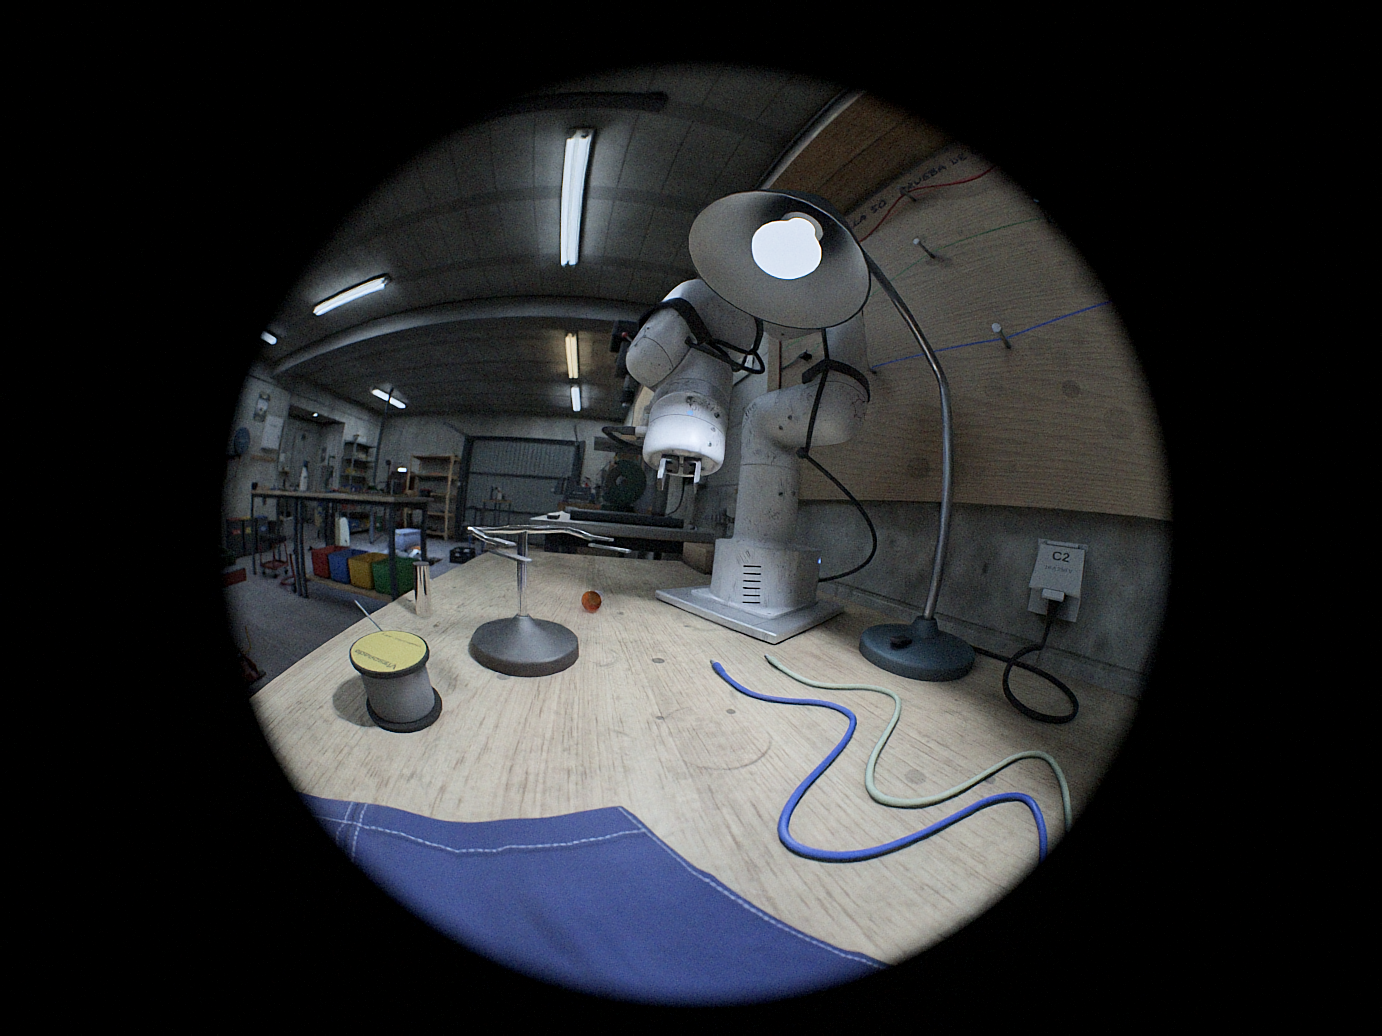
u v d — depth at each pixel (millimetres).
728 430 1069
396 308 1288
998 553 246
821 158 232
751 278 228
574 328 2235
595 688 184
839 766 116
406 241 611
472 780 74
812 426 320
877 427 430
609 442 902
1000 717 113
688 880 52
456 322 1700
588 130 354
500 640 186
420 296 1313
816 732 150
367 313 1085
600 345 3006
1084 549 109
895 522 422
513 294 1794
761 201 155
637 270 1721
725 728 157
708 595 408
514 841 51
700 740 144
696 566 682
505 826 57
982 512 272
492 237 1016
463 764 81
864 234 350
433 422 4750
